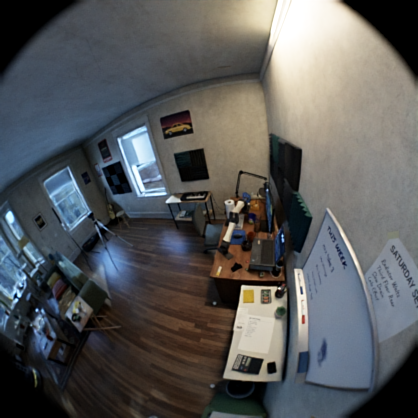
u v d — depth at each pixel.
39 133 0.712
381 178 0.151
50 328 0.718
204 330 1.343
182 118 2.096
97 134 2.591
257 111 1.753
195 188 2.886
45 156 1.562
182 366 0.952
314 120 0.451
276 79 0.787
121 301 1.762
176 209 3.363
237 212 1.401
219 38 0.554
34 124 0.490
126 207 3.863
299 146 0.732
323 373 0.139
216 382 0.752
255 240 1.320
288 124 0.858
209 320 1.449
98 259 2.667
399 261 0.082
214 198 2.912
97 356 0.874
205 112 1.961
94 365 0.724
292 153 0.790
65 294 1.313
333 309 0.284
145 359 1.002
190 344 1.199
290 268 0.978
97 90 0.825
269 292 0.955
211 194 2.874
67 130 1.312
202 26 0.385
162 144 2.472
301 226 0.703
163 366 0.942
